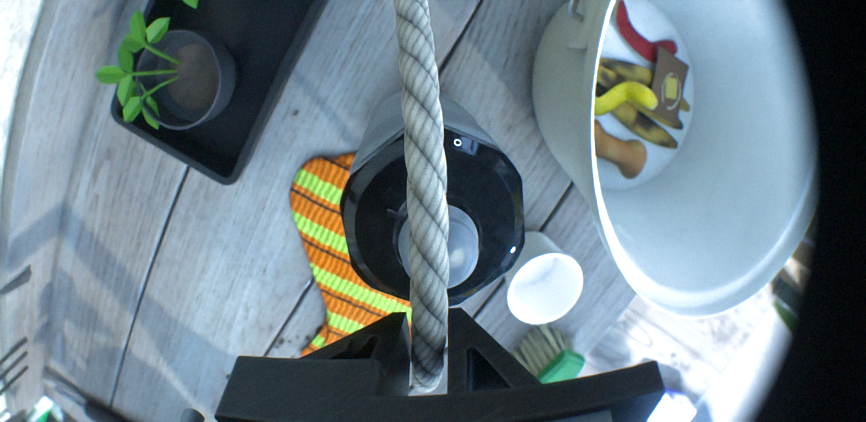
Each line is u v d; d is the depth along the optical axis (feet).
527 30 0.981
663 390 0.176
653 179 1.006
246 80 1.115
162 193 1.252
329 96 1.103
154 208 1.271
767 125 0.617
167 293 1.357
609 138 0.933
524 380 0.300
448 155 0.461
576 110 0.622
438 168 0.339
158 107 0.999
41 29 0.852
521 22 0.978
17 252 1.130
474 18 0.997
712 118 0.844
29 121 0.943
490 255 0.484
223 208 1.234
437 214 0.337
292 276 1.263
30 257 1.226
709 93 0.847
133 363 1.498
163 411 1.560
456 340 0.359
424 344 0.370
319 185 1.143
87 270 1.397
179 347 1.422
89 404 1.591
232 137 1.164
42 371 1.632
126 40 0.895
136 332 1.440
